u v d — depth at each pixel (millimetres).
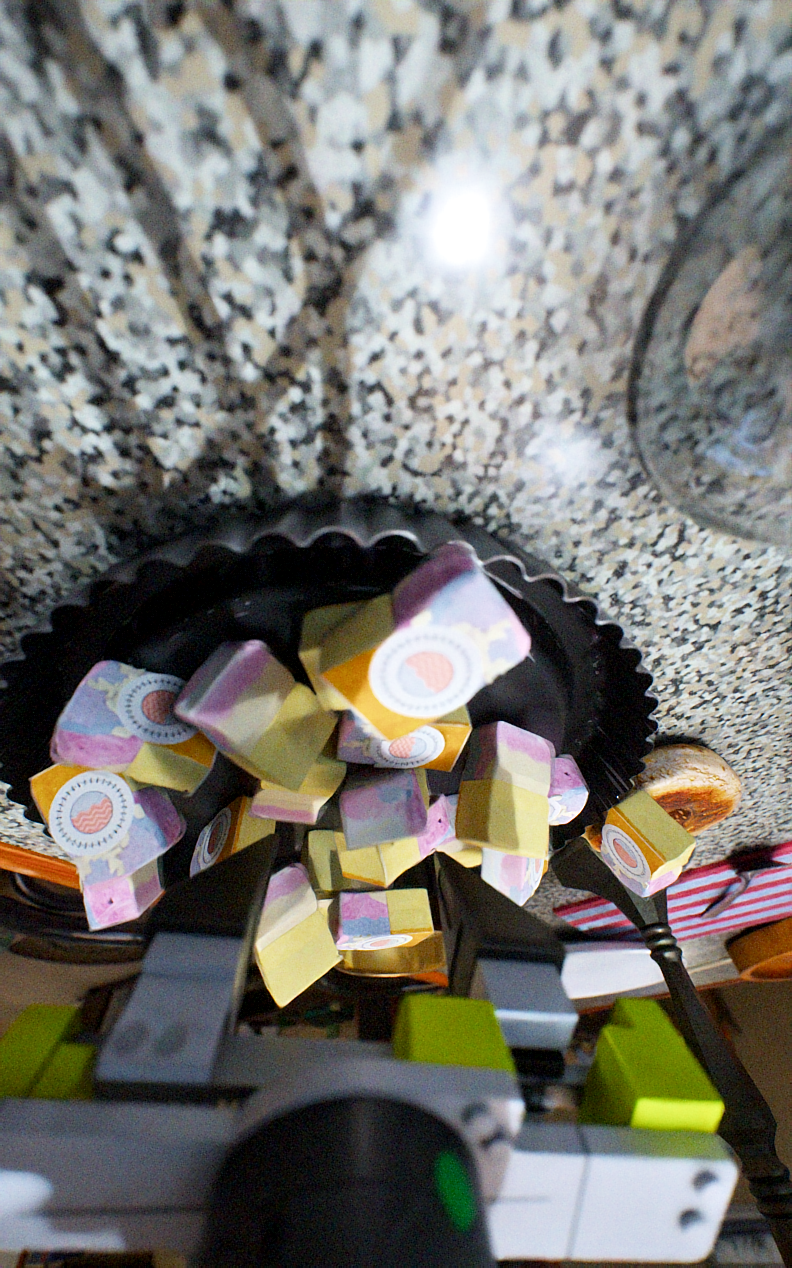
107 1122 84
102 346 122
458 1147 85
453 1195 76
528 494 160
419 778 212
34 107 94
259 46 91
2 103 93
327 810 259
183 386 130
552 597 191
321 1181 73
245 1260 68
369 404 137
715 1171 94
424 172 105
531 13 91
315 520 139
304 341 125
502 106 99
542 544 174
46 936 564
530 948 125
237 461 145
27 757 199
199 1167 85
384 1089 85
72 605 146
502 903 147
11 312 116
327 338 125
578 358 133
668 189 110
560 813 234
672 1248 97
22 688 170
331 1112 82
